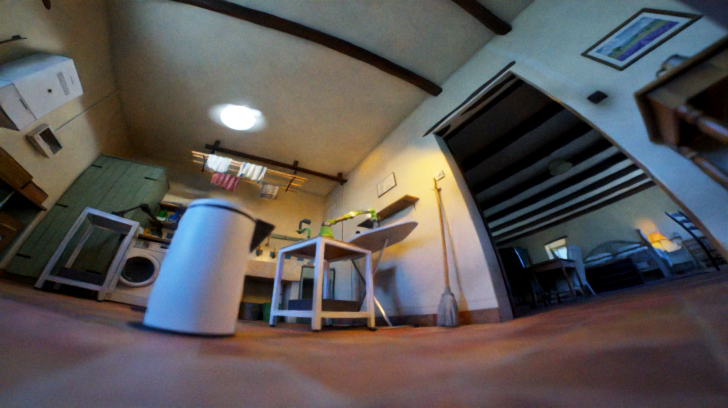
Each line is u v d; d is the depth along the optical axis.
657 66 0.595
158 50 1.675
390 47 1.846
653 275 3.325
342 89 2.324
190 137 2.887
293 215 3.817
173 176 3.186
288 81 2.206
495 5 1.347
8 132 0.981
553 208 4.923
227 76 2.083
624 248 3.830
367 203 2.842
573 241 5.340
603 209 4.830
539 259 6.071
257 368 0.280
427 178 2.011
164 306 0.543
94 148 2.079
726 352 0.092
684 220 1.495
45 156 1.382
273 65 2.012
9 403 0.061
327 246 1.702
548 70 1.137
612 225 4.513
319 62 2.007
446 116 2.010
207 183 3.414
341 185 3.844
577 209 4.998
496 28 1.472
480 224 1.481
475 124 2.724
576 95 0.966
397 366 0.315
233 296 0.696
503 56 1.510
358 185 3.255
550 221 5.681
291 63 2.004
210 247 0.709
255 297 2.732
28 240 1.375
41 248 1.414
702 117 0.322
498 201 4.353
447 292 1.188
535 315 1.099
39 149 1.294
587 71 0.905
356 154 3.335
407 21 1.586
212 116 2.582
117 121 2.302
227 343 0.495
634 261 2.760
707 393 0.061
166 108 2.380
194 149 3.119
